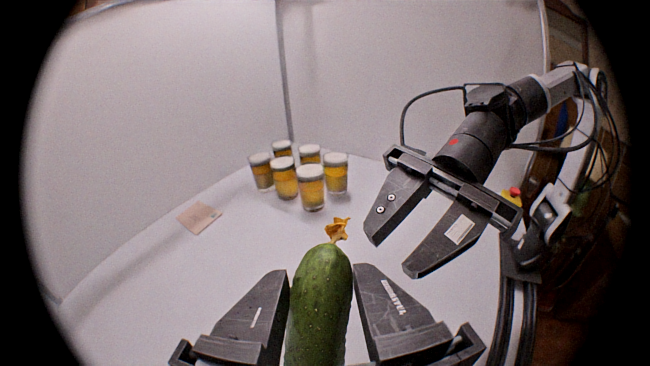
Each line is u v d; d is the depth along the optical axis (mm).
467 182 142
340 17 594
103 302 215
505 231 114
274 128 937
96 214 324
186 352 57
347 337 269
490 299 268
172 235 483
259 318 88
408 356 55
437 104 577
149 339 201
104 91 276
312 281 123
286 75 869
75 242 230
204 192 684
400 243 442
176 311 284
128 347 154
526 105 142
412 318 79
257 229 511
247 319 87
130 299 267
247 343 65
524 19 230
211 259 419
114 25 195
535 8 168
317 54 732
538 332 481
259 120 847
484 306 261
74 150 223
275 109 906
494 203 115
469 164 138
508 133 161
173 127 534
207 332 260
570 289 436
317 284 121
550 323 462
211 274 381
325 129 903
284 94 914
